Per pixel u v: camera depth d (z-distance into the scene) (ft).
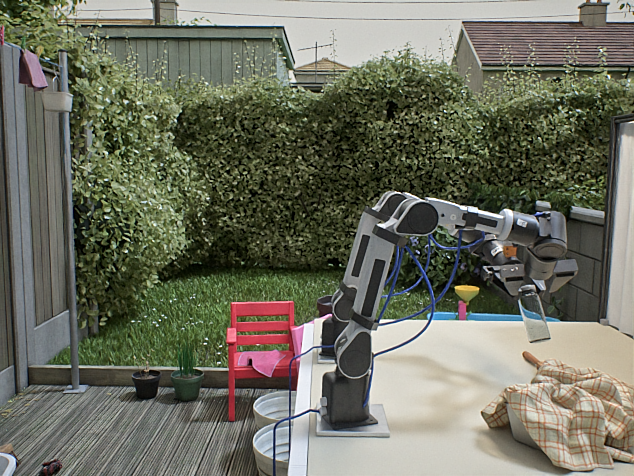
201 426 9.359
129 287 15.198
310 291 19.545
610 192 6.021
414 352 5.169
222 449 8.623
